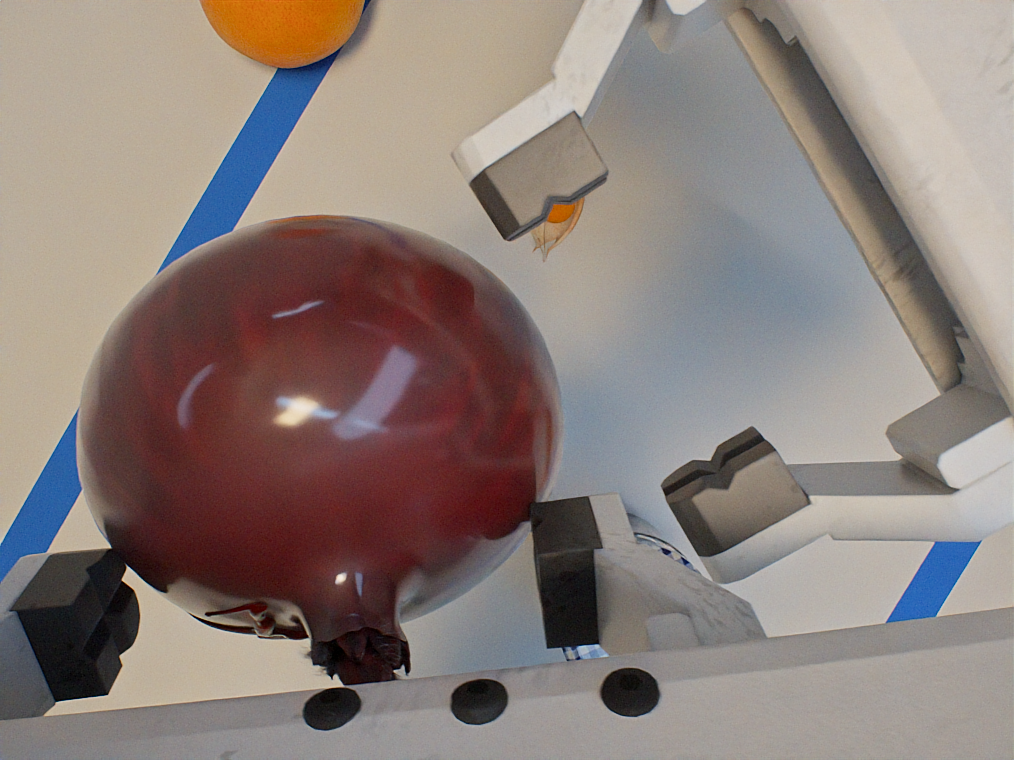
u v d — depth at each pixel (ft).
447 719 0.265
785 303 1.392
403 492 0.372
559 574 0.397
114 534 0.393
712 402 1.391
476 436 0.383
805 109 0.420
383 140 1.355
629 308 1.381
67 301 1.339
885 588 1.413
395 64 1.353
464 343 0.380
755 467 0.384
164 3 1.334
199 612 0.421
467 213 1.365
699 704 0.261
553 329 1.376
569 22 1.364
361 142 1.354
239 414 0.348
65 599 0.393
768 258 1.389
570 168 0.372
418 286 0.380
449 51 1.356
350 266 0.373
